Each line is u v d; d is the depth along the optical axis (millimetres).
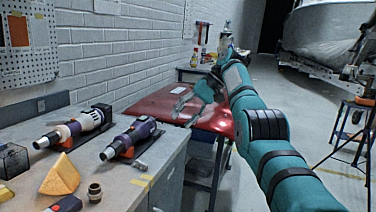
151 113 1633
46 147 922
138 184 756
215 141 2333
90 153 915
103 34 1618
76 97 1487
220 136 1660
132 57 2025
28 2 1070
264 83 7058
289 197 303
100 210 643
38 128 1090
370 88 3904
